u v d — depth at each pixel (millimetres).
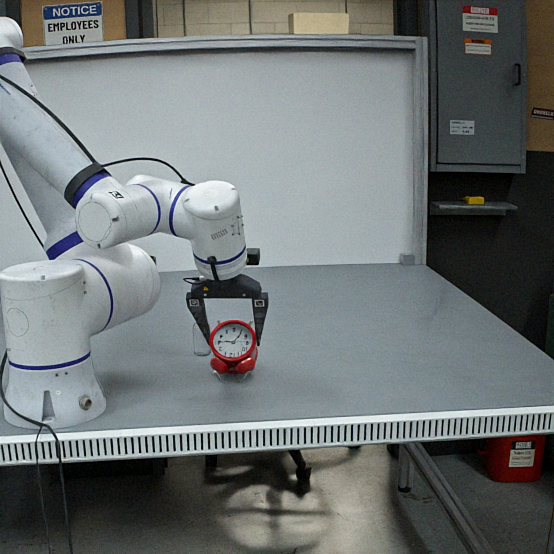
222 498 3092
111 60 2476
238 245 1533
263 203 2681
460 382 1711
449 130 2721
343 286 2488
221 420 1576
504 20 2566
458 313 2190
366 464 3294
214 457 3299
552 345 2991
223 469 3312
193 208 1464
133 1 2590
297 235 2727
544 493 2991
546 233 2987
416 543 2732
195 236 1513
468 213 2945
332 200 2684
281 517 2942
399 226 2726
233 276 1580
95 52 2427
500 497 2985
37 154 1469
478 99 2679
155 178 1555
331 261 2766
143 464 3282
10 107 1479
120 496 3140
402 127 2593
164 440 1546
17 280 1488
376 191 2676
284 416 1581
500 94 2673
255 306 1674
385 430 1561
